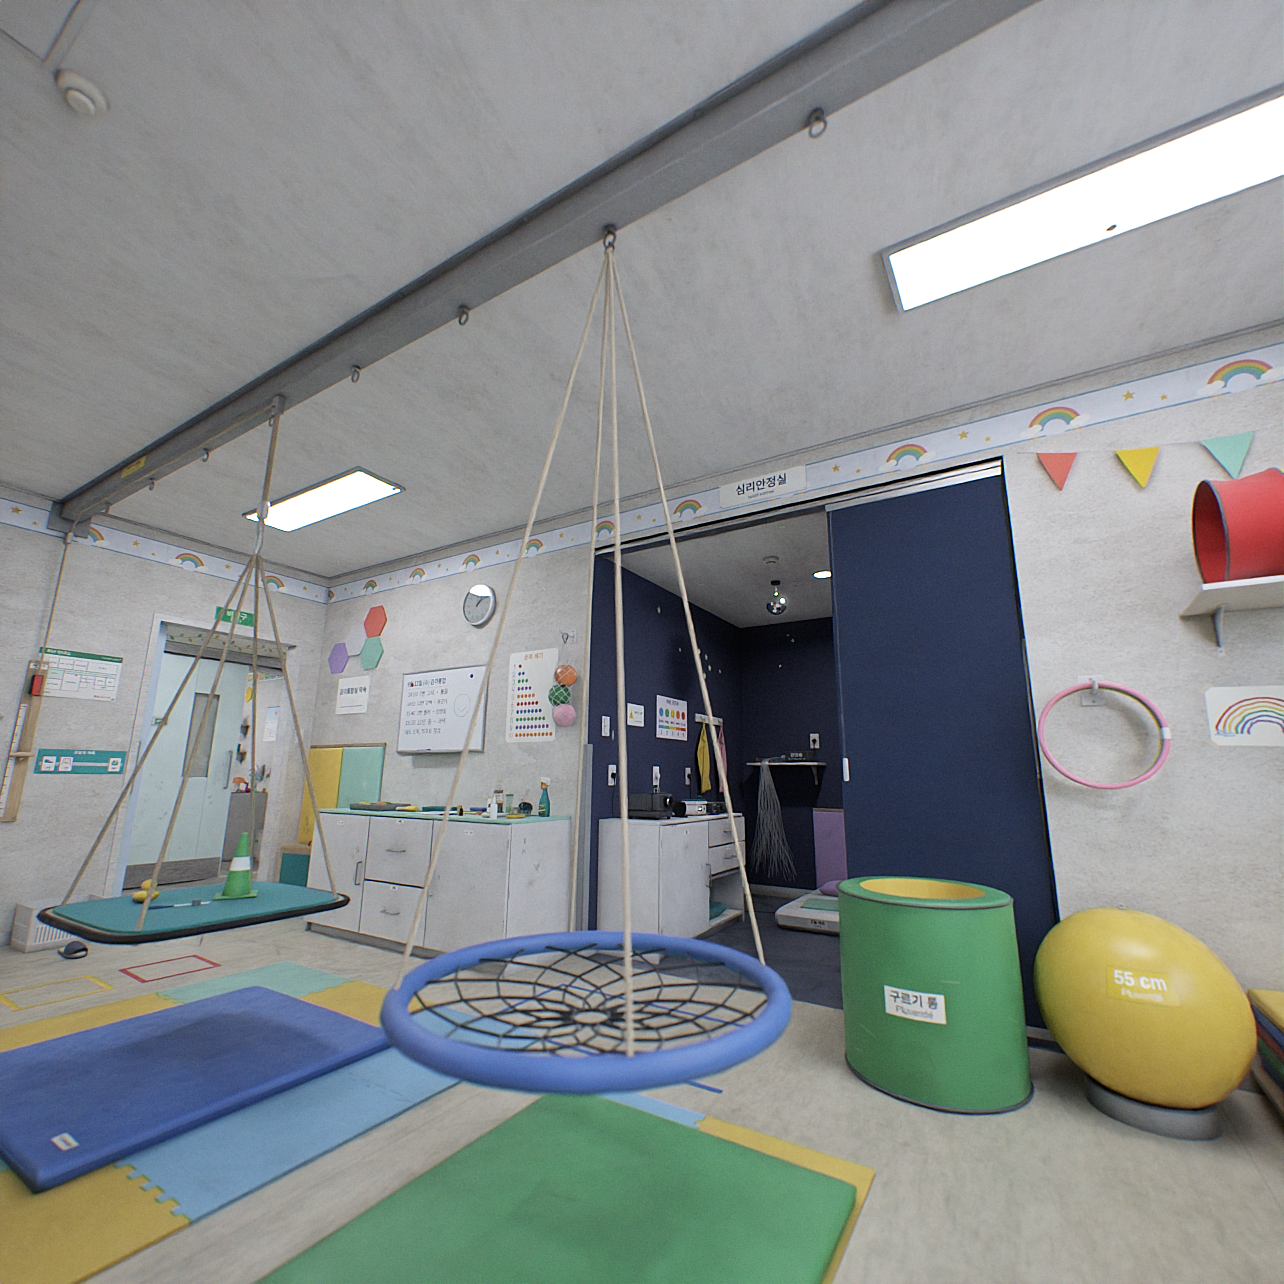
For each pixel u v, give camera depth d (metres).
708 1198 1.390
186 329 2.423
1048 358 2.545
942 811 2.651
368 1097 1.907
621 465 3.451
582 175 1.788
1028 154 1.717
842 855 5.014
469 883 3.276
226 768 6.071
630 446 3.252
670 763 4.503
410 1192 1.400
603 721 3.829
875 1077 2.010
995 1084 1.876
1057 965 1.956
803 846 5.225
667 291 2.212
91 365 2.643
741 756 5.627
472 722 1.452
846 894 2.205
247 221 1.947
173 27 1.442
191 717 5.904
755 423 3.031
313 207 1.897
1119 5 1.385
